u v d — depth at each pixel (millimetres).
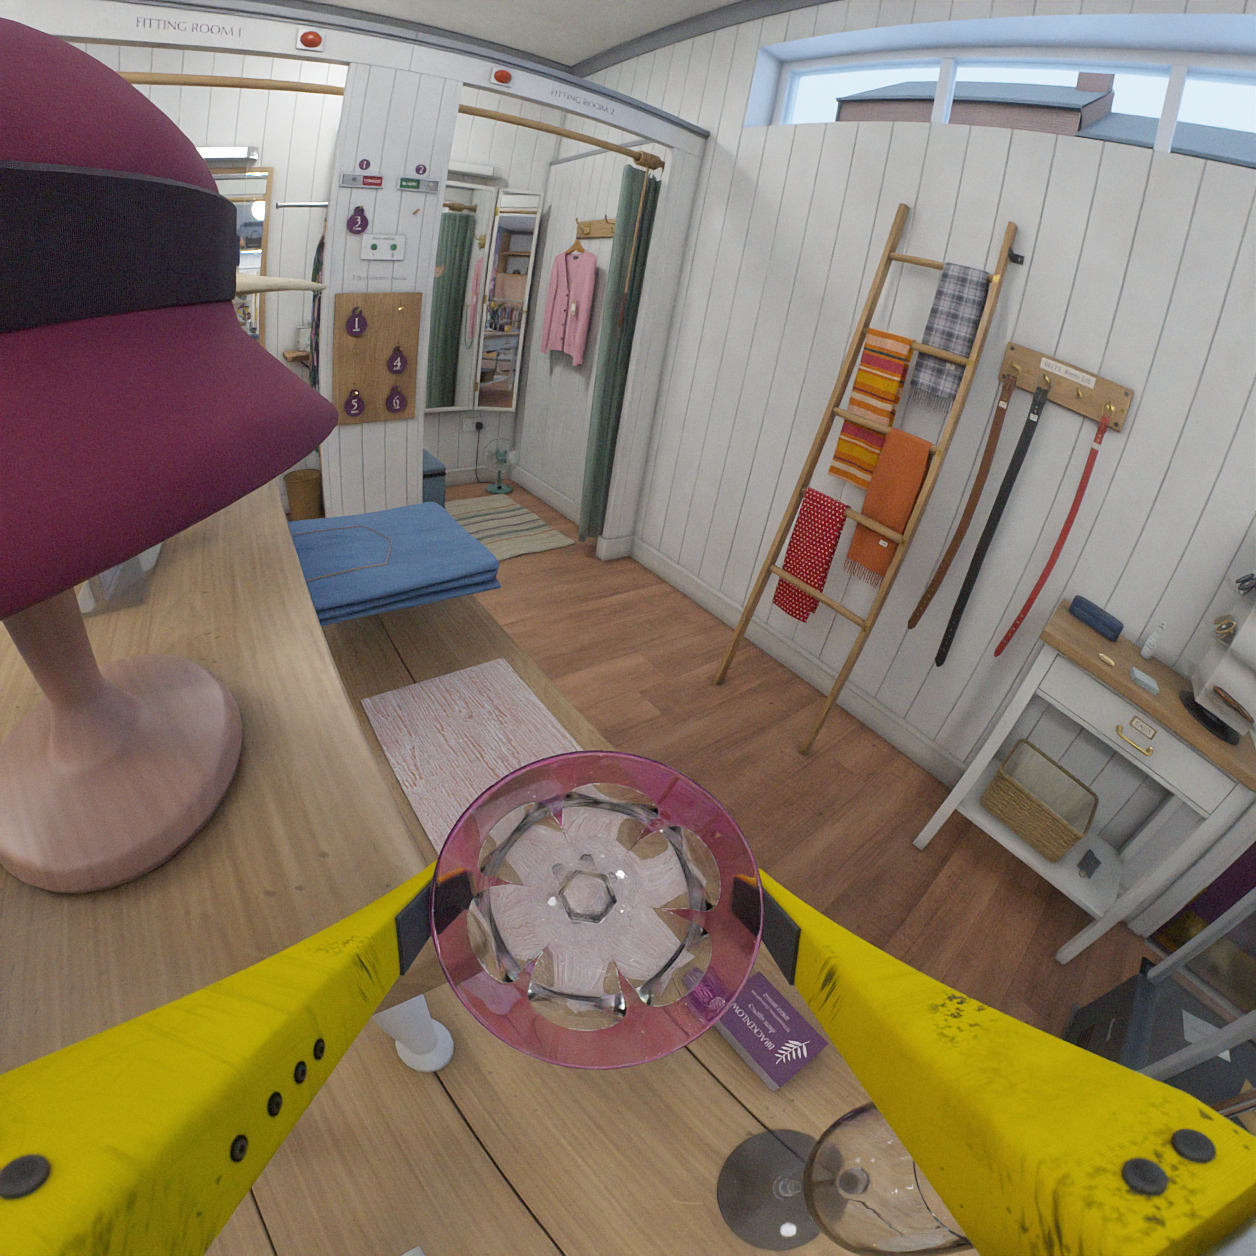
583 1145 251
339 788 195
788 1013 341
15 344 53
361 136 1067
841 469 1663
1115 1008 779
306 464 2627
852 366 1518
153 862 133
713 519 2339
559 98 1323
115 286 70
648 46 1708
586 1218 206
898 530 1502
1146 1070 544
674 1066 311
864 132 1264
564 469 3065
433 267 1481
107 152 55
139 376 81
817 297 1657
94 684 142
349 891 159
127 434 78
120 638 229
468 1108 259
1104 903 1030
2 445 54
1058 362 1107
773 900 119
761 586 1849
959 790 1321
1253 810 843
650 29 1590
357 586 557
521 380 3218
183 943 120
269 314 2053
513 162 2343
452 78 1092
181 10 542
